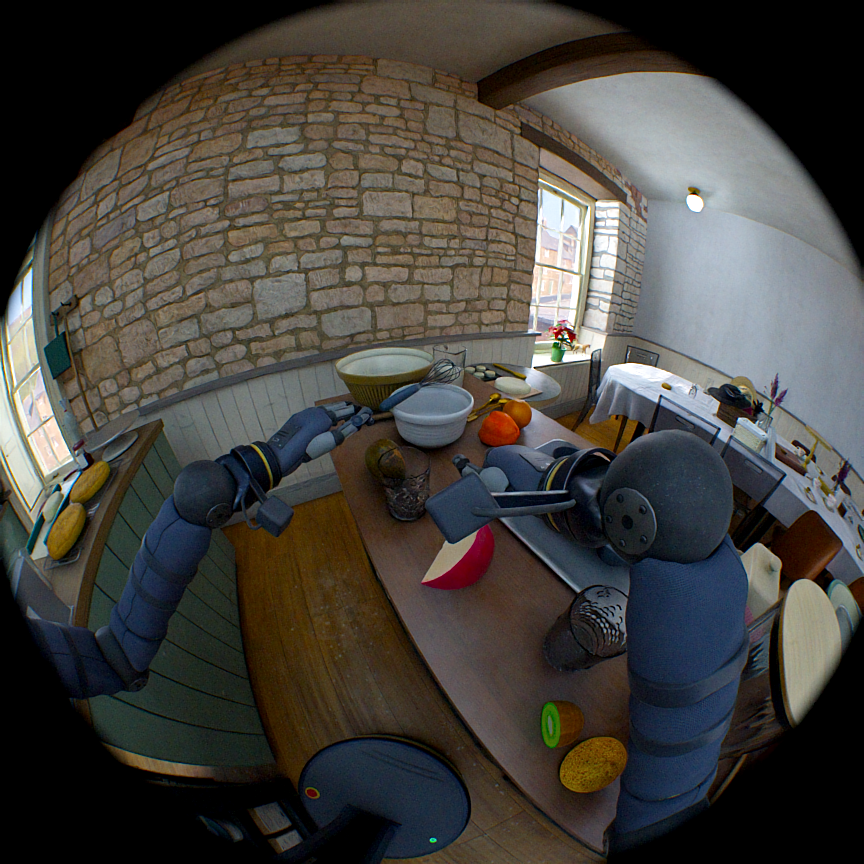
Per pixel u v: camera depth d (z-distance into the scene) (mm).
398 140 850
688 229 1662
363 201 1009
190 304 829
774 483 740
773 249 788
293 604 1071
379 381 614
